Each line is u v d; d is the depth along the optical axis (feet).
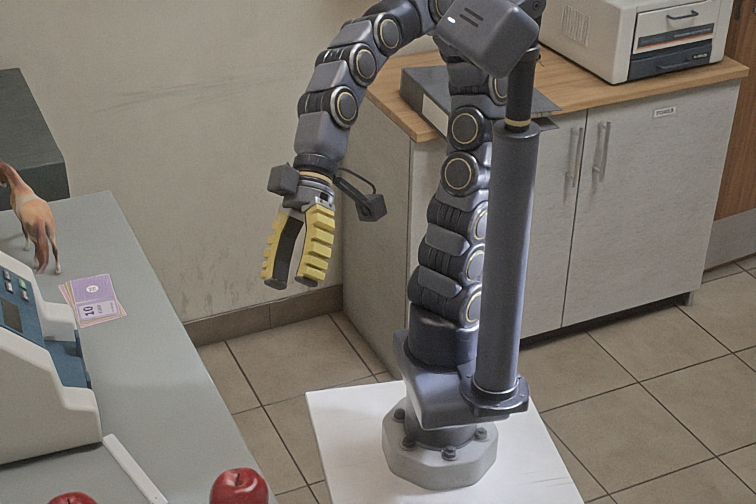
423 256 4.688
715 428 9.690
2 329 4.754
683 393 10.093
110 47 8.845
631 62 9.365
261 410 9.861
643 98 9.534
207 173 9.778
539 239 9.841
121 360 5.653
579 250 10.121
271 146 9.915
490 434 5.152
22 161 7.149
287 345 10.679
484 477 5.123
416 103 8.948
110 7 8.686
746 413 9.863
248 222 10.211
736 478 9.163
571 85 9.449
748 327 10.965
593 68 9.577
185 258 10.117
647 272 10.659
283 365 10.414
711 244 11.584
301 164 3.647
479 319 4.507
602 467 9.267
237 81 9.460
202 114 9.475
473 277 4.658
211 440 5.145
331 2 9.464
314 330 10.888
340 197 10.507
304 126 3.694
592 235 10.096
